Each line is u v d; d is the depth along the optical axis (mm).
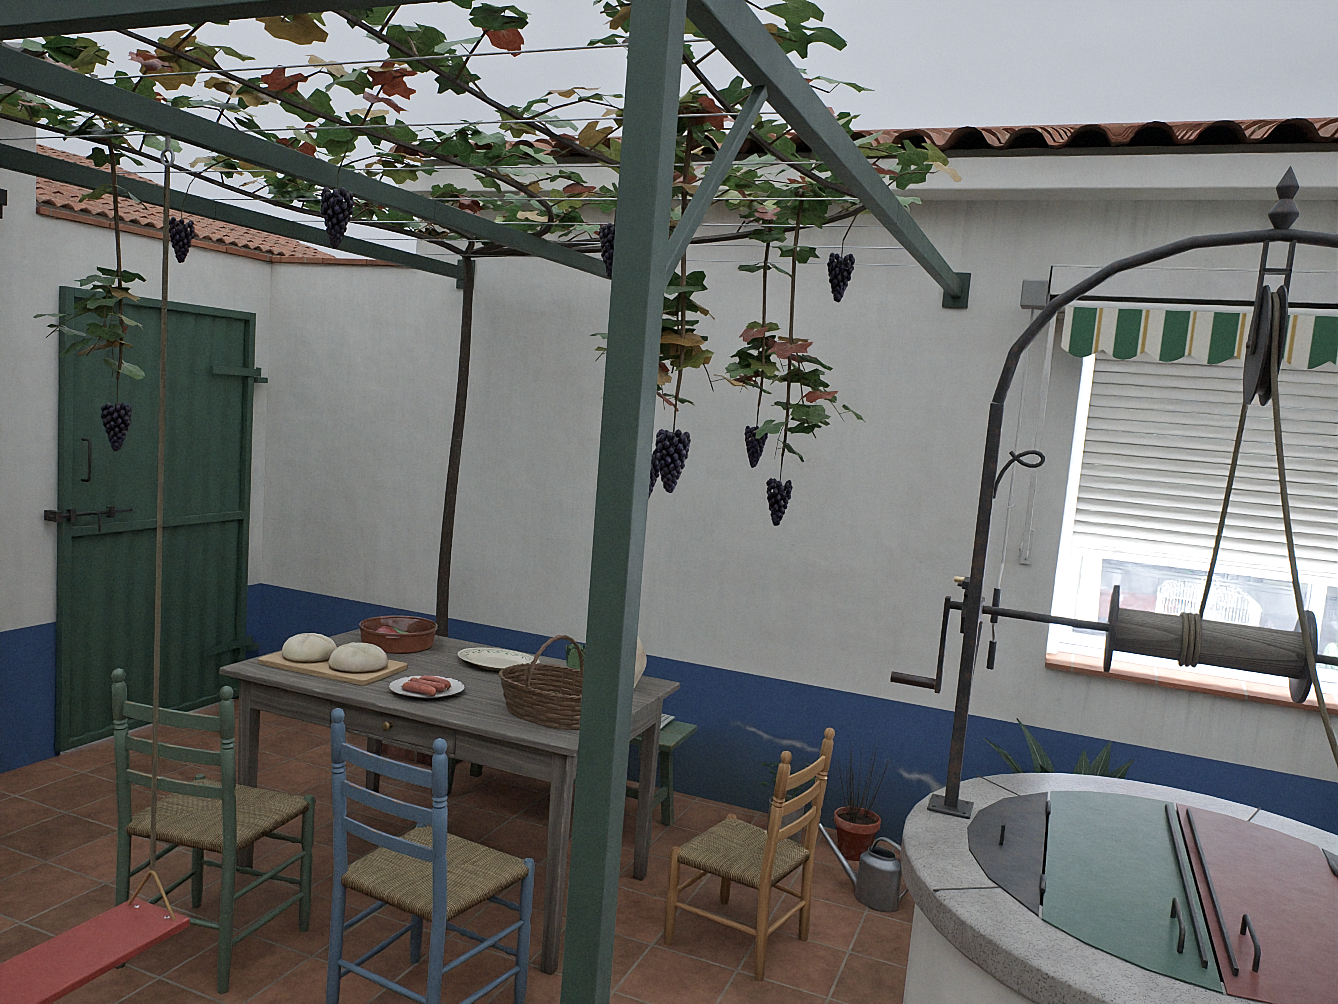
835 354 4182
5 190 3848
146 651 4814
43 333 4180
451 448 4677
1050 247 3834
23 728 4302
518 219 4119
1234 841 2333
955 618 4076
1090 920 1902
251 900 3389
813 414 2837
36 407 4189
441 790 2495
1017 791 2554
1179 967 1759
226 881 2842
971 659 2352
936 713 4135
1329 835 2427
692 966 3204
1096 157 3570
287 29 1860
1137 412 3809
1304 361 3341
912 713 4173
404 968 3069
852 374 4161
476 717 3149
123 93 2061
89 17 1464
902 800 4217
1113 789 2623
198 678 5127
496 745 3099
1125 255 3738
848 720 4280
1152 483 3809
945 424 4033
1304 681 2256
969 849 2178
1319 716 3611
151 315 4621
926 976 2094
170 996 2845
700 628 4509
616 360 1182
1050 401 3876
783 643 4365
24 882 3388
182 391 4836
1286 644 2297
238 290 5107
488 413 4849
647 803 3701
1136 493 3833
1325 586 3657
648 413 1202
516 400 4784
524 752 3062
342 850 2713
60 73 1934
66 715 4434
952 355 4002
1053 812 2422
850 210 2976
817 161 2472
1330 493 3588
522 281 4722
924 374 4049
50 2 1491
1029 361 3894
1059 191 3659
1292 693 2351
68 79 1950
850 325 4149
